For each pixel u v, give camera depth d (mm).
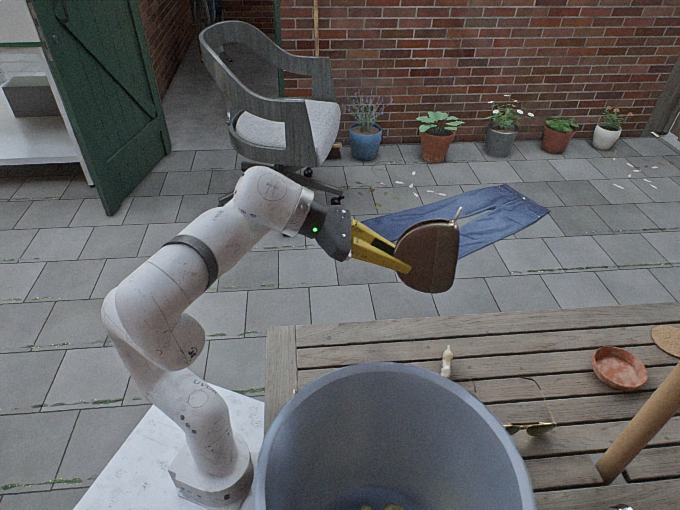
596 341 1090
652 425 735
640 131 3628
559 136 3299
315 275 2341
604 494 821
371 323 1120
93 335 2016
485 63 3158
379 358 1041
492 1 2908
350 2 2832
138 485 916
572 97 3384
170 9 4513
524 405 955
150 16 3837
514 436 902
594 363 1011
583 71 3264
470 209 2812
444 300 2221
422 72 3155
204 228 594
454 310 2171
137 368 749
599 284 2328
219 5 5141
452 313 2156
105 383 1831
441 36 3014
